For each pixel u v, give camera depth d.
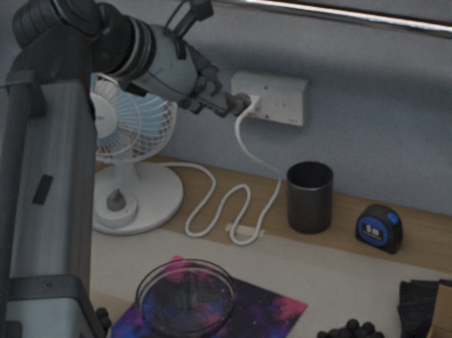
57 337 0.441
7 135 0.495
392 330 1.096
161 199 1.320
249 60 1.258
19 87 0.519
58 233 0.492
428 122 1.195
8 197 0.466
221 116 0.799
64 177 0.518
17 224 0.497
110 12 0.669
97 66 0.686
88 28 0.639
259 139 1.350
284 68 1.241
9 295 0.456
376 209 1.203
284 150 1.342
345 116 1.250
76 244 0.508
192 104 0.767
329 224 1.271
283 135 1.324
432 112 1.181
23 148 0.496
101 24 0.666
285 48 1.217
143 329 1.122
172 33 0.745
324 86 1.232
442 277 1.170
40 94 0.537
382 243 1.208
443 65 1.126
